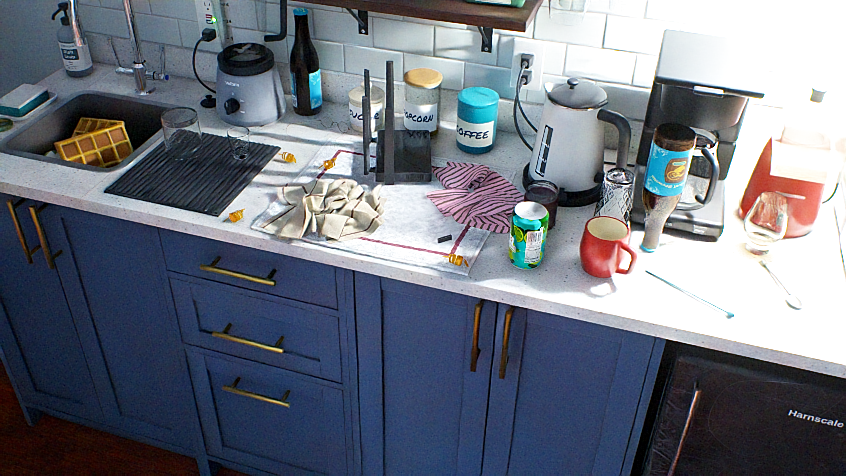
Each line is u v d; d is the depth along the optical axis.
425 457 1.868
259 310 1.747
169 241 1.711
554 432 1.686
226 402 1.990
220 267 1.707
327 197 1.660
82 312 1.951
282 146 1.867
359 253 1.543
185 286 1.778
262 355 1.830
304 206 1.593
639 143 1.732
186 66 2.127
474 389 1.676
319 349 1.757
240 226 1.612
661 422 1.531
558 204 1.681
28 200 1.779
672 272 1.516
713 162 1.511
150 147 1.854
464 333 1.606
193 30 2.069
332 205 1.627
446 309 1.585
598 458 1.678
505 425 1.709
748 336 1.379
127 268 1.817
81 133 2.019
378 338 1.680
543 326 1.531
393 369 1.731
